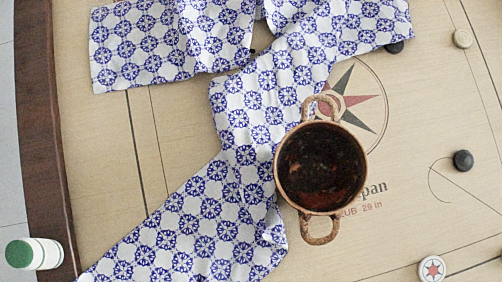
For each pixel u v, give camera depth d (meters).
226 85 0.569
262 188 0.545
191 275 0.534
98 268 0.534
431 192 0.566
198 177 0.564
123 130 0.580
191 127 0.582
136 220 0.552
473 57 0.616
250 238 0.541
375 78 0.603
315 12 0.608
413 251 0.547
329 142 0.540
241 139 0.555
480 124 0.590
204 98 0.592
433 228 0.554
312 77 0.591
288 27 0.614
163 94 0.593
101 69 0.598
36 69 0.577
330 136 0.531
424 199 0.564
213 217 0.552
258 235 0.540
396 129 0.586
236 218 0.552
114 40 0.609
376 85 0.601
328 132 0.525
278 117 0.583
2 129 1.233
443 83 0.604
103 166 0.568
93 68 0.598
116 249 0.540
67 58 0.604
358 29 0.613
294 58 0.588
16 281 1.126
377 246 0.548
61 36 0.613
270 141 0.567
